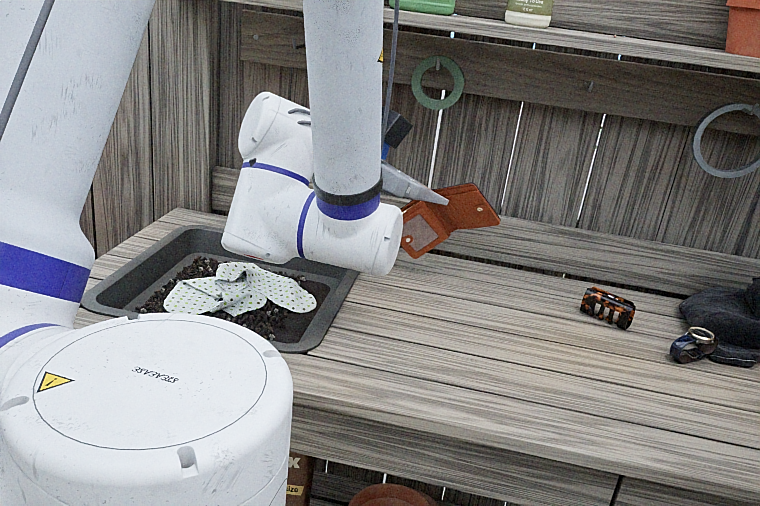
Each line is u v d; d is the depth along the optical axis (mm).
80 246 457
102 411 336
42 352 377
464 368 901
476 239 1256
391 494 1191
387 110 819
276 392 368
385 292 1087
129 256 1101
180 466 310
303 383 826
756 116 1081
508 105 1212
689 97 1090
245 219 888
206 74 1221
